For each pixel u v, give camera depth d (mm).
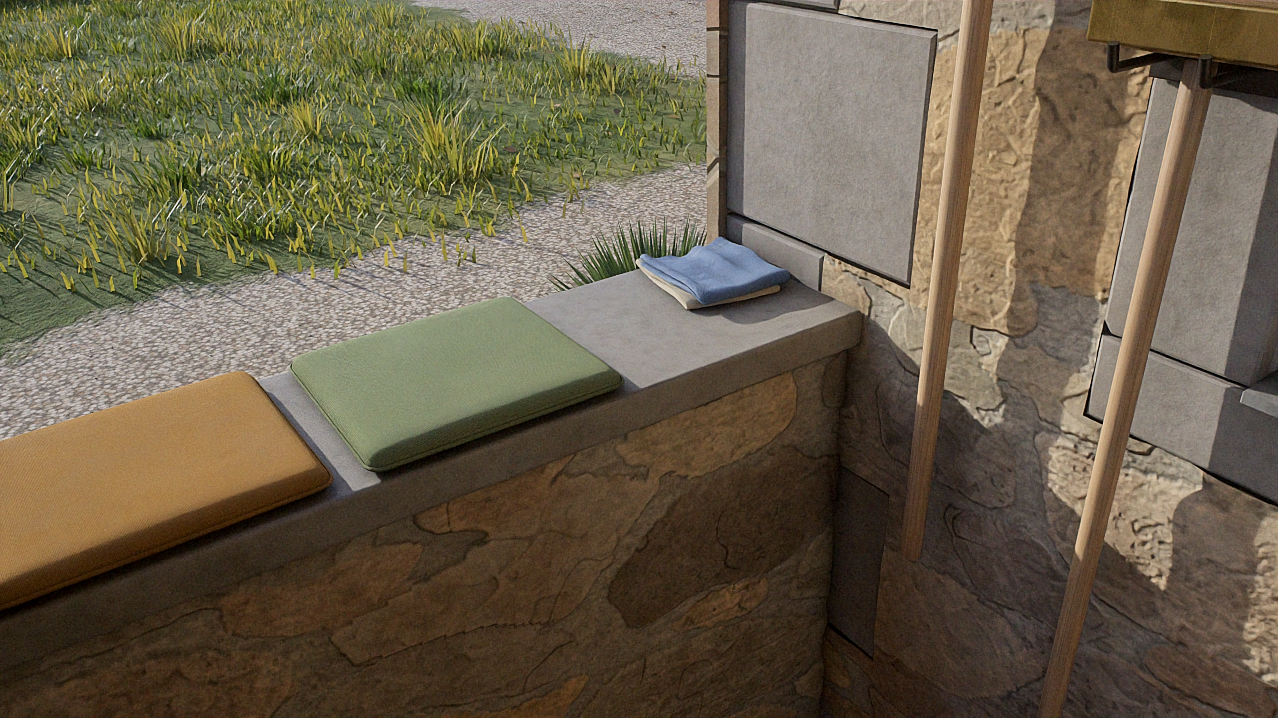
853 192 1304
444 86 6615
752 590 1493
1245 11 775
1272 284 892
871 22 1200
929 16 1124
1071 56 992
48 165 5394
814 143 1340
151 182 5028
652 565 1343
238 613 1021
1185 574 1048
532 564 1218
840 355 1399
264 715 1085
